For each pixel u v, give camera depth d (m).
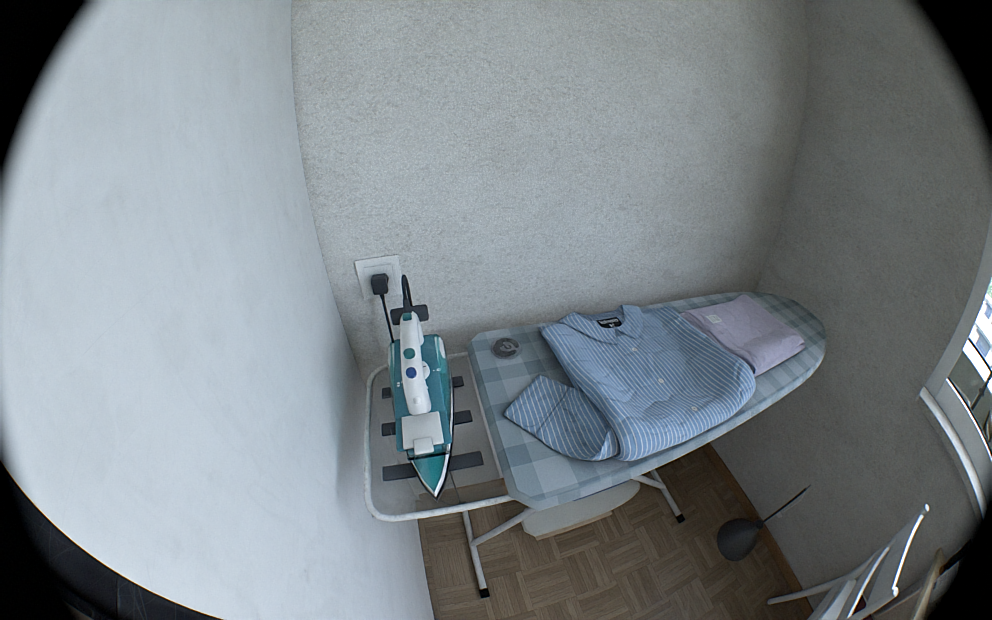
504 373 0.540
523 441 0.429
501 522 1.081
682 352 0.551
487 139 0.492
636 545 0.966
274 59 0.258
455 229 0.573
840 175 0.519
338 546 0.326
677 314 0.625
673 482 1.175
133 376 0.095
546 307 0.737
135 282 0.103
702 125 0.554
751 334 0.600
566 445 0.418
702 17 0.392
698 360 0.515
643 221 0.669
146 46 0.054
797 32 0.392
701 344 0.538
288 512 0.241
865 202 0.456
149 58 0.063
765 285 0.920
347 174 0.461
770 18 0.376
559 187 0.576
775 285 0.874
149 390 0.108
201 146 0.161
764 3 0.348
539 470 0.391
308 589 0.211
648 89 0.489
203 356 0.173
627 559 0.923
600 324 0.639
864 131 0.374
